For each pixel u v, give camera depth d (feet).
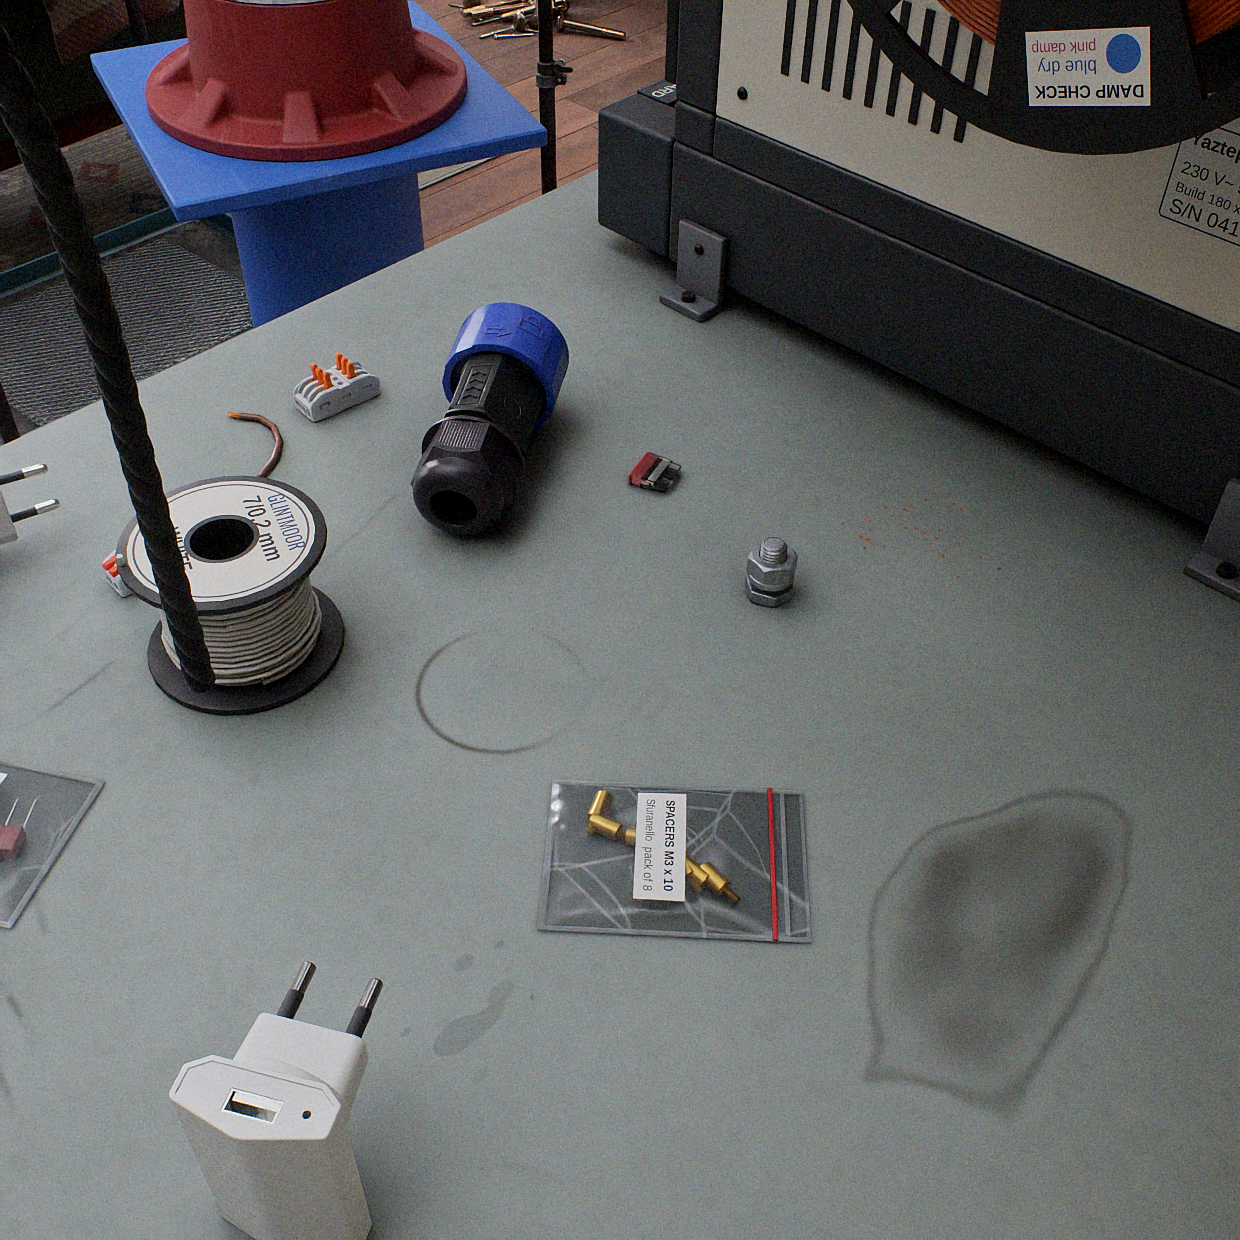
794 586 1.802
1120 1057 1.334
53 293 6.741
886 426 2.053
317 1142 1.044
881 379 2.139
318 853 1.491
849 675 1.689
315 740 1.604
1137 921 1.444
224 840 1.501
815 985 1.385
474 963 1.397
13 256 8.042
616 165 2.278
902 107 1.843
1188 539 1.879
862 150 1.923
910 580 1.813
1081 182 1.716
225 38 2.789
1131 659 1.715
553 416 2.059
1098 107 1.385
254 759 1.582
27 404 6.092
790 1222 1.217
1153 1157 1.264
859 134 1.913
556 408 2.073
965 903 1.457
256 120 2.871
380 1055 1.324
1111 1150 1.268
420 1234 1.205
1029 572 1.827
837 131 1.936
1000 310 1.891
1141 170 1.654
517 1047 1.332
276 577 1.547
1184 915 1.450
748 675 1.687
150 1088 1.298
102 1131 1.267
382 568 1.816
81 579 1.793
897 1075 1.317
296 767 1.575
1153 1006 1.373
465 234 2.439
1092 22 1.346
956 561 1.841
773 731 1.623
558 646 1.718
